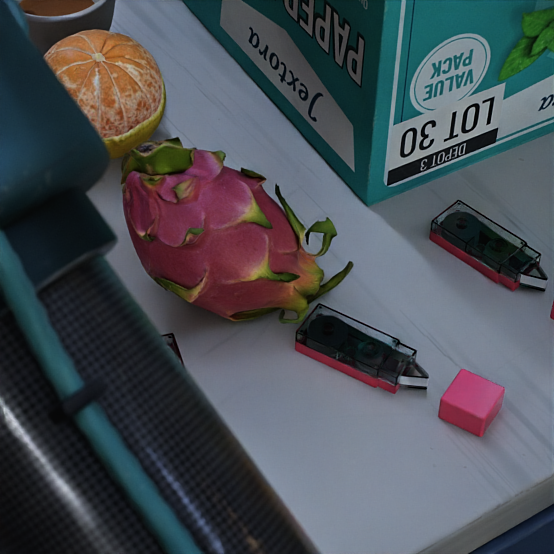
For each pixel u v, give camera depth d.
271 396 0.794
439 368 0.809
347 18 0.826
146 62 0.879
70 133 0.376
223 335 0.822
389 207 0.890
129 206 0.777
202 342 0.818
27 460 0.365
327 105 0.884
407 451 0.773
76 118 0.384
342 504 0.750
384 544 0.735
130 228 0.788
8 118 0.362
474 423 0.774
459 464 0.768
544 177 0.910
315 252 0.864
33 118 0.368
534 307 0.840
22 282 0.347
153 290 0.842
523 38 0.862
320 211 0.887
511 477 0.763
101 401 0.368
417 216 0.886
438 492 0.756
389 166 0.873
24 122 0.365
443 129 0.877
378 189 0.885
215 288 0.788
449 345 0.820
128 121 0.870
